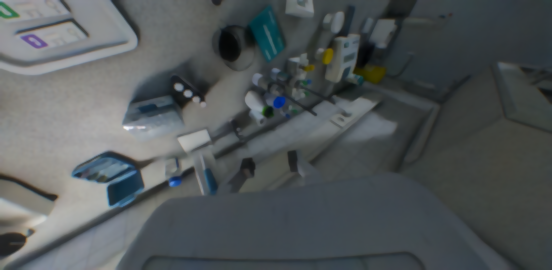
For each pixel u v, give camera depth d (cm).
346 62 56.5
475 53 71.1
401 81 106.8
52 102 18.3
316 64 56.0
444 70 84.9
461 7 67.6
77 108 20.5
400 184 6.2
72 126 21.3
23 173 20.5
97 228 35.1
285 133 63.1
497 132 21.7
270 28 32.8
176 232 7.0
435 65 87.5
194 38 25.3
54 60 15.9
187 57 26.7
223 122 44.5
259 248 5.6
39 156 20.6
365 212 5.7
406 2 71.6
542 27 52.7
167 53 24.1
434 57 86.0
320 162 50.9
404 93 90.7
